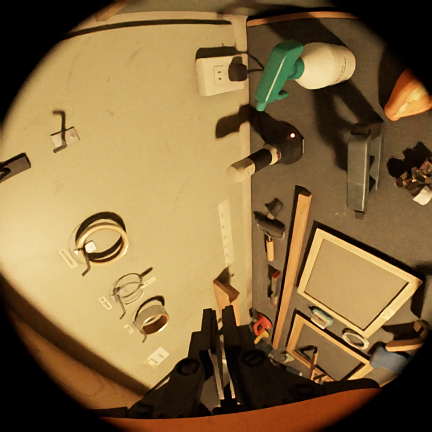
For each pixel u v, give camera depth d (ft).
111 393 1.615
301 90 1.461
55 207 1.050
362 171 1.060
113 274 1.483
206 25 1.218
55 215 1.064
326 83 1.011
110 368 1.826
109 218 1.305
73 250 1.207
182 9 1.069
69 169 1.033
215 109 1.557
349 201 1.204
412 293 1.476
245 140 2.028
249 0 1.004
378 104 1.153
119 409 0.207
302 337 3.243
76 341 1.444
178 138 1.436
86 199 1.158
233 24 1.406
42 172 0.944
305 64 0.878
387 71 1.017
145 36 1.014
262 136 1.911
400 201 1.327
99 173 1.156
